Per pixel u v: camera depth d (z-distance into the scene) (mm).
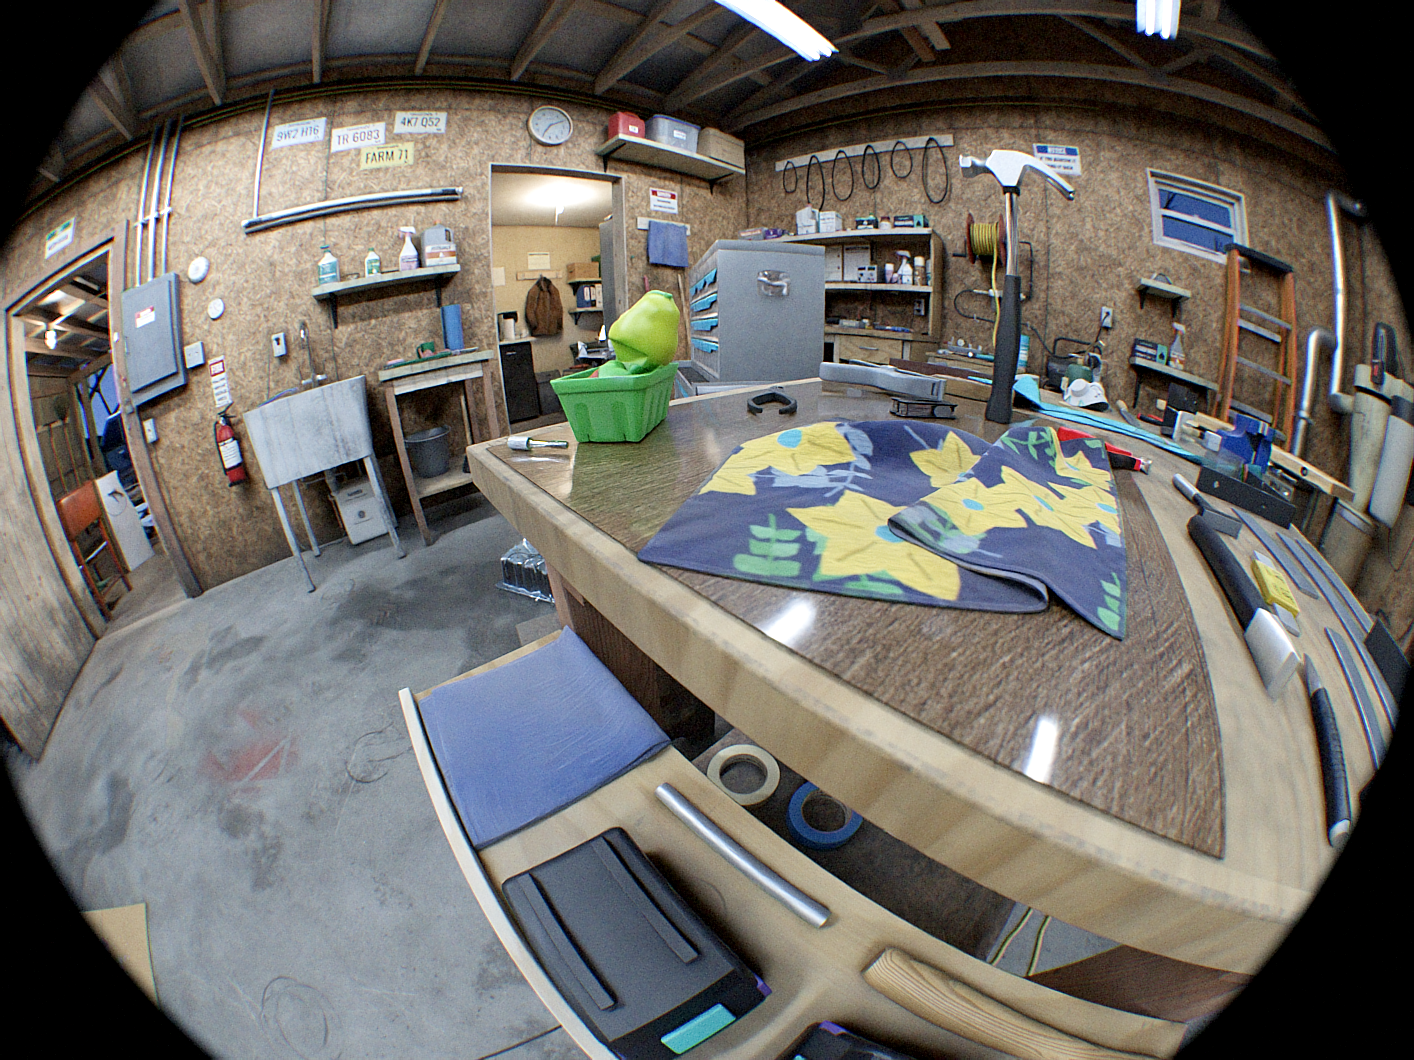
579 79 1711
